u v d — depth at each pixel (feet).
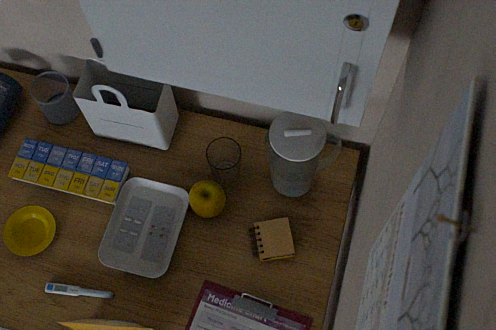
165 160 4.288
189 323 3.806
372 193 3.277
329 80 2.579
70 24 3.928
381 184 2.900
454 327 1.040
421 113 2.089
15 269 3.988
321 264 3.950
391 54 3.301
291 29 2.328
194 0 2.327
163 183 4.151
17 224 4.089
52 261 4.004
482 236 1.001
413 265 1.397
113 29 2.677
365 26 2.182
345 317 3.138
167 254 3.994
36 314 3.863
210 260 3.980
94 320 3.461
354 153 4.273
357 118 2.805
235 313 3.820
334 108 2.544
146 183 4.188
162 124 4.023
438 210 1.262
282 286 3.897
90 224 4.104
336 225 4.057
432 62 2.116
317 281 3.905
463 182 1.124
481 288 0.940
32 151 4.247
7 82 4.295
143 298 3.888
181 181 4.218
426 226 1.352
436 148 1.459
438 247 1.178
